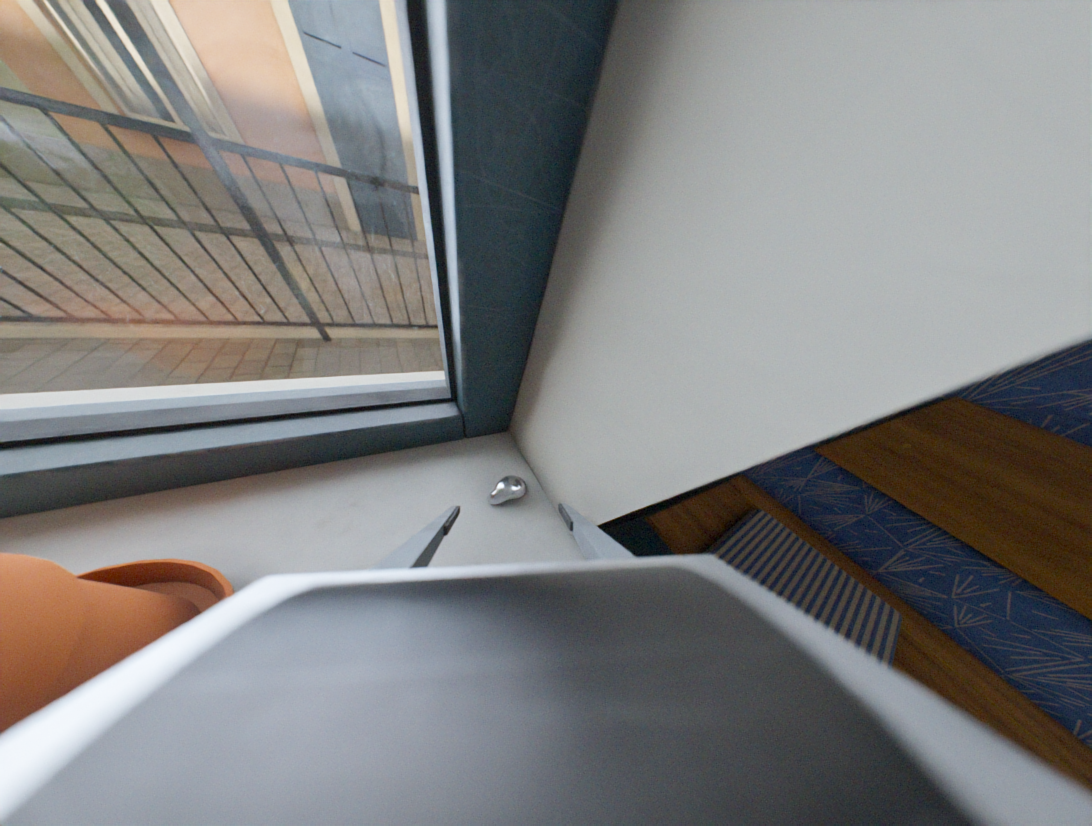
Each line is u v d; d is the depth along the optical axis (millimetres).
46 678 64
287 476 188
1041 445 346
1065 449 334
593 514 152
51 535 138
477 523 187
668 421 88
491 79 69
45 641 65
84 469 130
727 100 54
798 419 57
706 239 64
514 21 63
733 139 54
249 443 156
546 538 188
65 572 79
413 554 91
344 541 162
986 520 396
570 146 87
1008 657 423
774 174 50
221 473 168
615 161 80
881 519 509
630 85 70
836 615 430
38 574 74
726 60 52
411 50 74
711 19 53
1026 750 362
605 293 98
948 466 414
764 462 666
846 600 454
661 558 61
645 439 99
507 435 265
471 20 61
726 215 59
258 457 167
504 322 142
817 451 551
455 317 138
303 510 172
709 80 55
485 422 232
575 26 67
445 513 139
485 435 256
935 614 480
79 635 75
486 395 196
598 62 74
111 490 147
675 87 61
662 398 87
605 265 94
